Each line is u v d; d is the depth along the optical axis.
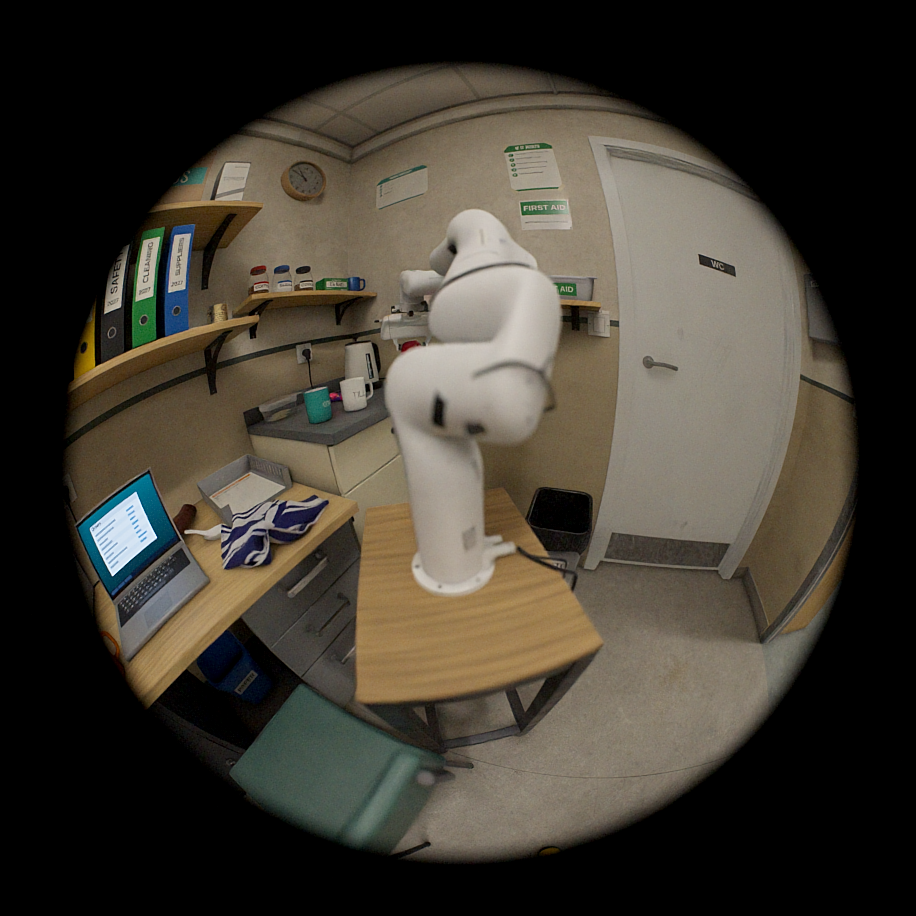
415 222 0.912
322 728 0.318
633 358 0.843
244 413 0.815
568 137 0.460
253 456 0.818
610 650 0.845
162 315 0.296
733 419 0.763
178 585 0.313
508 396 0.218
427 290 0.660
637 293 0.774
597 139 0.409
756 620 0.606
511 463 1.250
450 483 0.307
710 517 0.963
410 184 0.811
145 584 0.271
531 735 0.583
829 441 0.303
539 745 0.539
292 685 0.718
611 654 0.826
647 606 0.993
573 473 1.148
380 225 0.965
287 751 0.236
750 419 0.712
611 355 0.888
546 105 0.346
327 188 0.773
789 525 0.565
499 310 0.241
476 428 0.233
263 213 0.569
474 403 0.228
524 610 0.333
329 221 0.895
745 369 0.651
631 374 0.872
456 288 0.267
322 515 0.604
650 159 0.379
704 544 1.019
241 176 0.287
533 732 0.593
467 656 0.276
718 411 0.792
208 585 0.356
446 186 0.778
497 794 0.374
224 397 0.729
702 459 0.902
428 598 0.364
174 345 0.359
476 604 0.350
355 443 0.739
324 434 0.644
